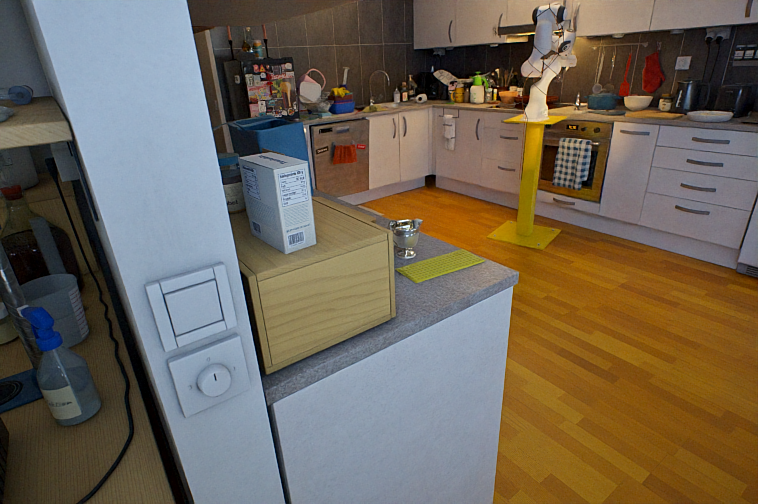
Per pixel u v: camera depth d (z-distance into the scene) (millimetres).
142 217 440
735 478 1450
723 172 2632
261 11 778
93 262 1352
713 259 2856
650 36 3253
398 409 857
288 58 3524
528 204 3314
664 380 1889
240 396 578
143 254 452
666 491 1419
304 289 665
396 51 4722
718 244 2809
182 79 423
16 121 441
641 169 3007
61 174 1123
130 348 1854
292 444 716
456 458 1054
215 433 573
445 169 4588
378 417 828
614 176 3171
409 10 4661
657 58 3221
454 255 1048
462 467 1085
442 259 1030
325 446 765
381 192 4562
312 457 754
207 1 629
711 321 2271
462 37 4256
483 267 991
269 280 624
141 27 392
